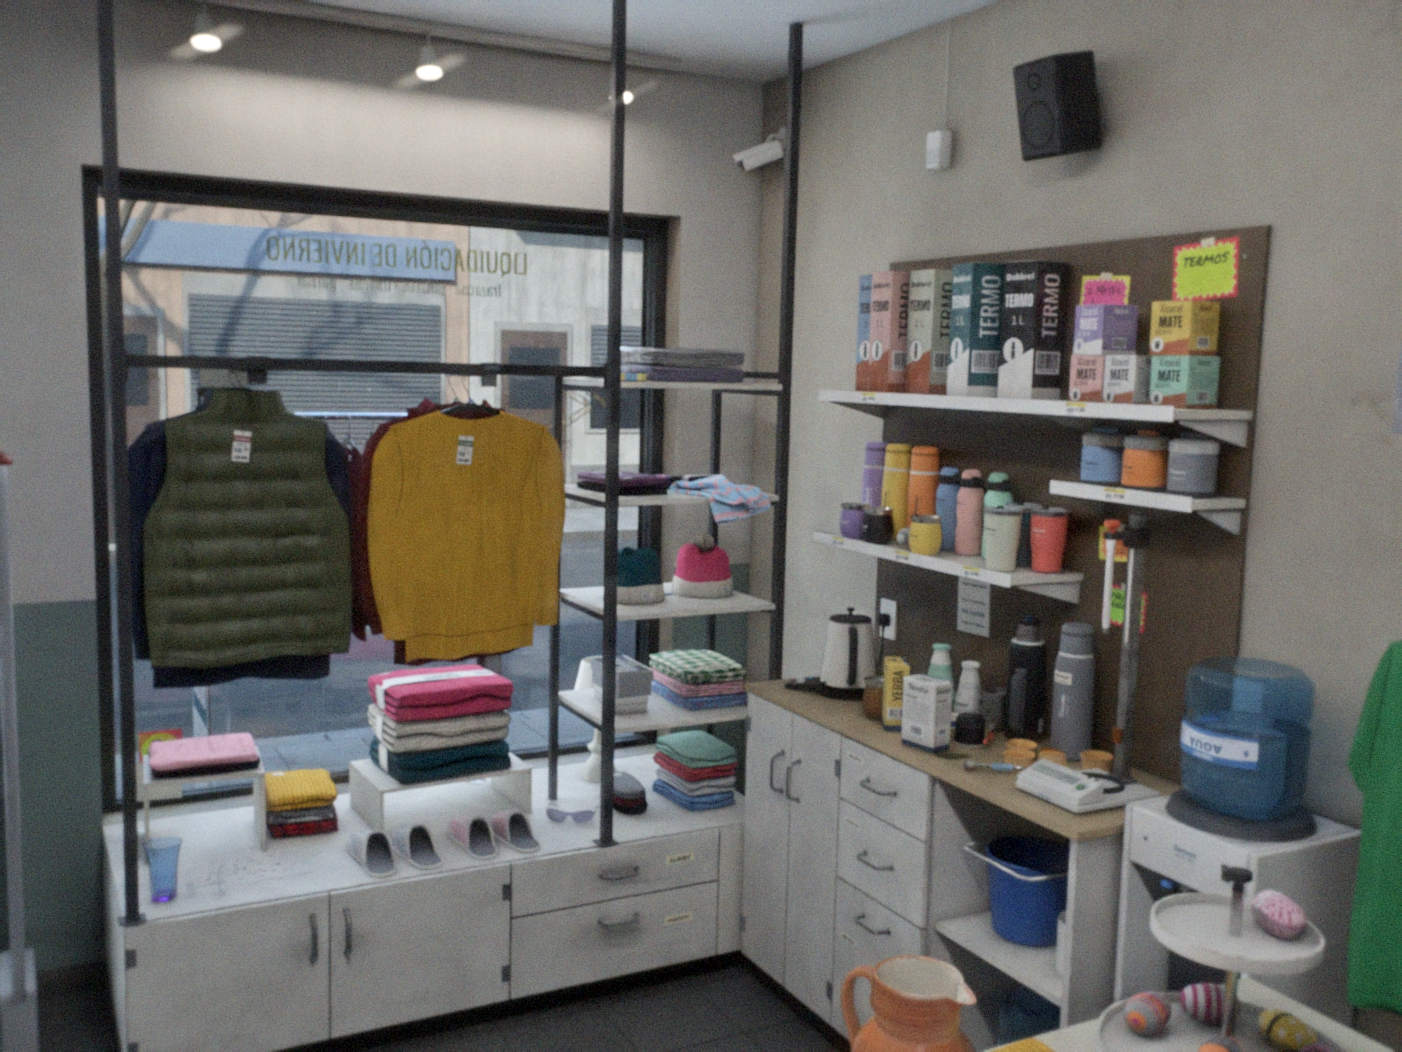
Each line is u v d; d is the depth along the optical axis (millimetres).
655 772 4328
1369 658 2535
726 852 3839
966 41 3512
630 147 4240
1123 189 3042
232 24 3646
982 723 3202
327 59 3773
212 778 3488
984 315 3244
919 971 1839
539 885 3567
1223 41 2785
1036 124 3055
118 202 2904
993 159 3432
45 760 3643
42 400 3535
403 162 3907
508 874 3520
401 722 3712
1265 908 1970
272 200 3842
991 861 2968
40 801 3650
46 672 3618
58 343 3537
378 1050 3452
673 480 3890
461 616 3615
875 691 3415
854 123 3979
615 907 3686
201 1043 3192
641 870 3712
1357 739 2273
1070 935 2672
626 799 3910
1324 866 2473
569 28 3772
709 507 4184
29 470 3540
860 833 3292
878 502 3778
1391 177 2463
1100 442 2957
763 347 4499
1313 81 2600
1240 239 2748
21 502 3540
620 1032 3572
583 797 4061
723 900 3854
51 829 3672
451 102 3953
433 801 3992
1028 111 3067
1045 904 2938
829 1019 3451
